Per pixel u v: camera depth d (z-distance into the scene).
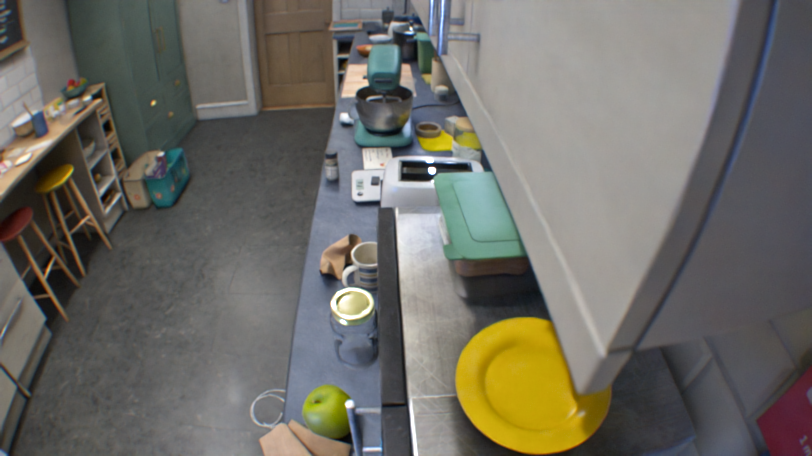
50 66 2.045
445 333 0.527
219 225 2.590
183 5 3.184
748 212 0.133
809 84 0.096
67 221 2.374
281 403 1.655
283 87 4.054
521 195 0.307
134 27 2.448
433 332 0.528
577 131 0.209
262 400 1.656
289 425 0.674
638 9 0.137
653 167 0.143
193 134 3.680
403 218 0.712
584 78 0.195
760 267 0.156
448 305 0.564
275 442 0.636
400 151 1.506
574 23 0.197
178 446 1.413
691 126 0.117
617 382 0.462
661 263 0.147
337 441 0.644
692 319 0.174
